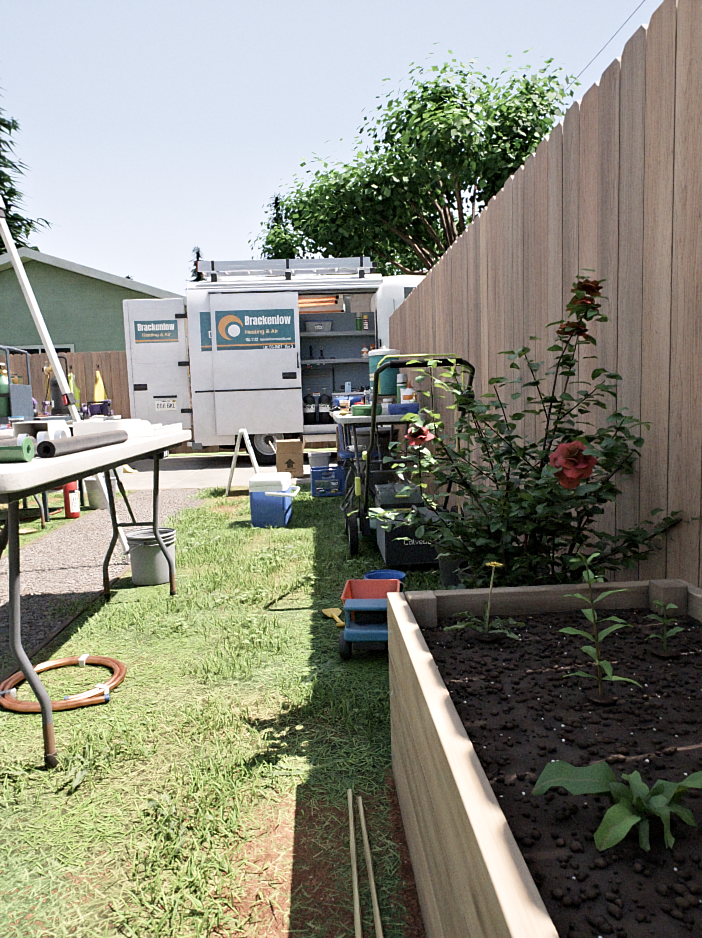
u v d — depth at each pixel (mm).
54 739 1568
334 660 2155
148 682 2035
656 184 1651
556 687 1085
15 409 4501
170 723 1768
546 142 2397
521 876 591
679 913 603
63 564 3634
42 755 1628
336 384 9470
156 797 1438
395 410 4463
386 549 3077
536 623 1385
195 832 1314
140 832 1274
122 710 1850
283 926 1072
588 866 670
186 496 6047
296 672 2077
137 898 1134
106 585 2884
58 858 1253
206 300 8665
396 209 14669
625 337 1848
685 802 772
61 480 1598
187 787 1472
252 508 4454
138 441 2171
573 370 1749
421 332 5350
